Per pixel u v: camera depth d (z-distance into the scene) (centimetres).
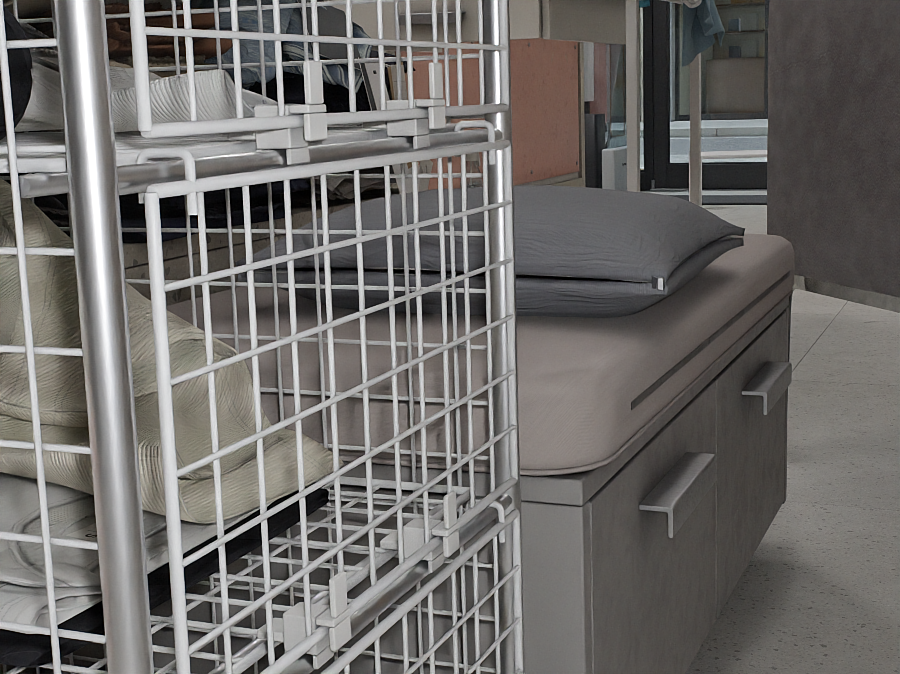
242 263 113.4
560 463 90.0
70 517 72.1
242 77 153.9
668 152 755.1
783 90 201.7
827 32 189.3
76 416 73.7
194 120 49.1
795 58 197.7
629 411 95.5
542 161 578.7
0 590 61.8
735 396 138.0
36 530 69.7
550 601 92.2
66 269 84.1
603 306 105.5
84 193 44.8
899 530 178.0
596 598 94.0
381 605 66.7
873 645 142.3
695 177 359.1
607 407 91.2
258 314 114.6
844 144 187.1
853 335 313.7
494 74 79.0
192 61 48.8
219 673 59.3
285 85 160.1
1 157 51.9
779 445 165.3
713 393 127.9
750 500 148.3
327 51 158.4
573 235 106.2
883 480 200.2
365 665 98.8
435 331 103.8
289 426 96.2
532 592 92.6
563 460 90.0
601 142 742.8
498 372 82.2
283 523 75.2
